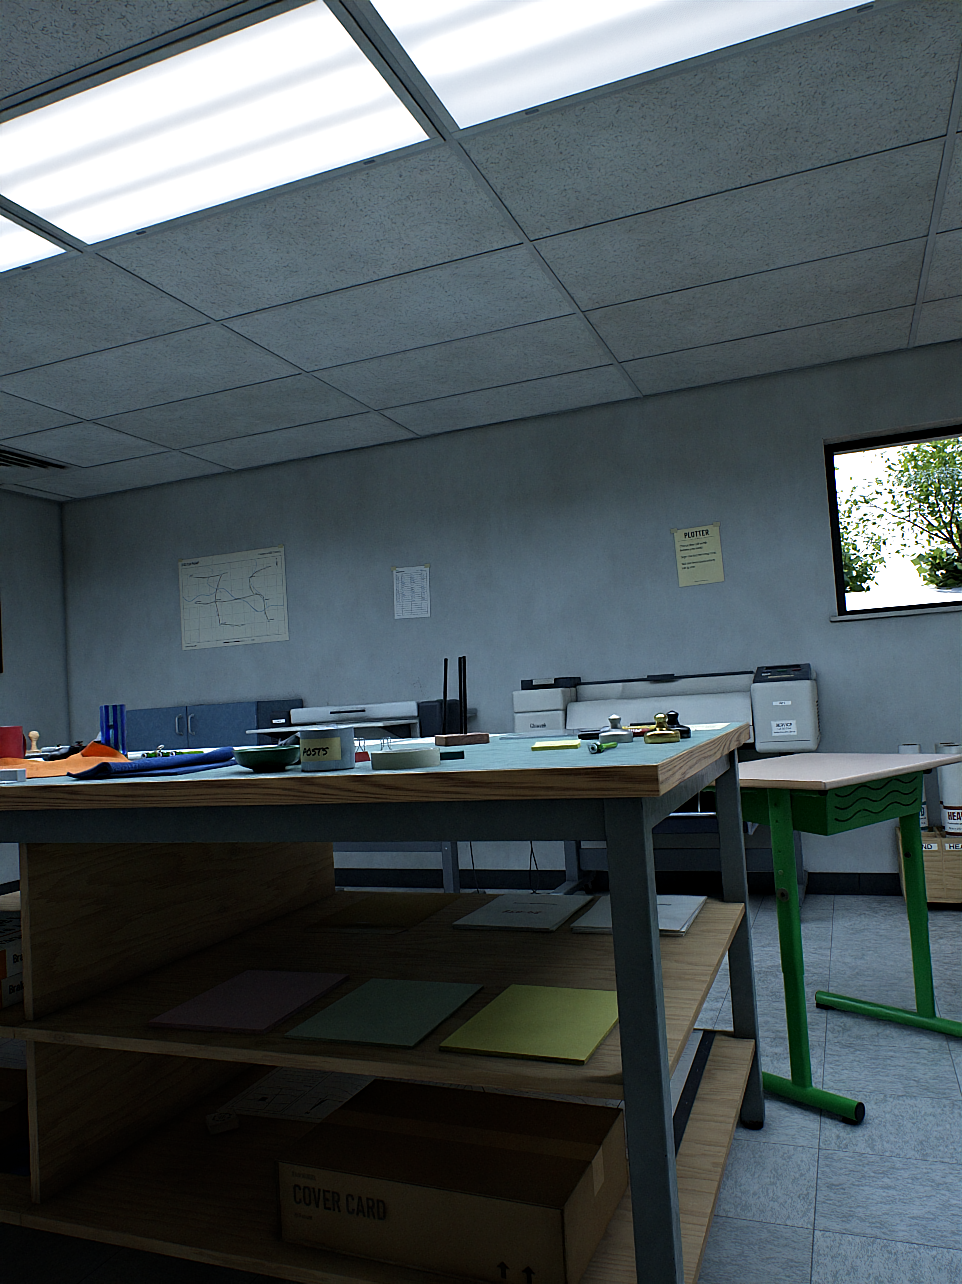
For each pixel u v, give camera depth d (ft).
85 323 10.917
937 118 7.946
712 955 5.475
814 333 12.712
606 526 15.176
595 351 12.857
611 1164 4.585
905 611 13.420
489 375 13.539
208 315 10.919
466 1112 4.917
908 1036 8.214
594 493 15.264
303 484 17.349
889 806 7.674
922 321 12.521
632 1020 3.730
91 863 5.526
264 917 7.069
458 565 16.137
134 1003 5.259
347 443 16.547
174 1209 4.871
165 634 18.457
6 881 17.600
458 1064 4.075
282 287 10.321
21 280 9.774
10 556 18.266
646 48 6.808
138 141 7.518
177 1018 4.858
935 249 10.411
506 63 6.873
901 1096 7.058
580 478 15.359
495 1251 4.074
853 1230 5.391
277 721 14.603
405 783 4.025
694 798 13.893
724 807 6.804
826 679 13.868
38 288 9.975
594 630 15.208
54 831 4.940
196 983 5.577
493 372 13.426
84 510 19.315
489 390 14.158
